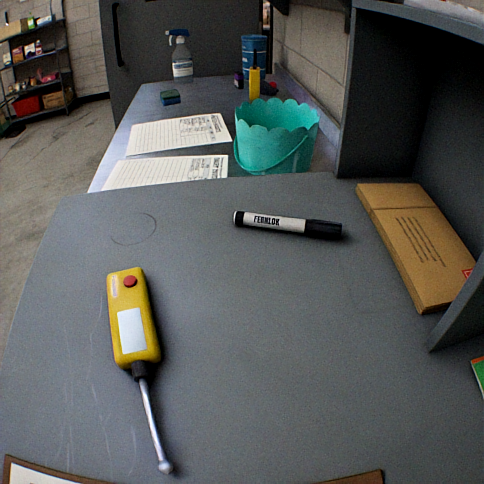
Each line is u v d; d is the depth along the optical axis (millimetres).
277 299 327
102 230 405
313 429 227
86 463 194
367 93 401
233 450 215
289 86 1178
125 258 368
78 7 2961
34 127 3420
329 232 381
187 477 196
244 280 345
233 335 296
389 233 379
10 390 231
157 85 1298
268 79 1320
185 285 340
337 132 793
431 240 370
